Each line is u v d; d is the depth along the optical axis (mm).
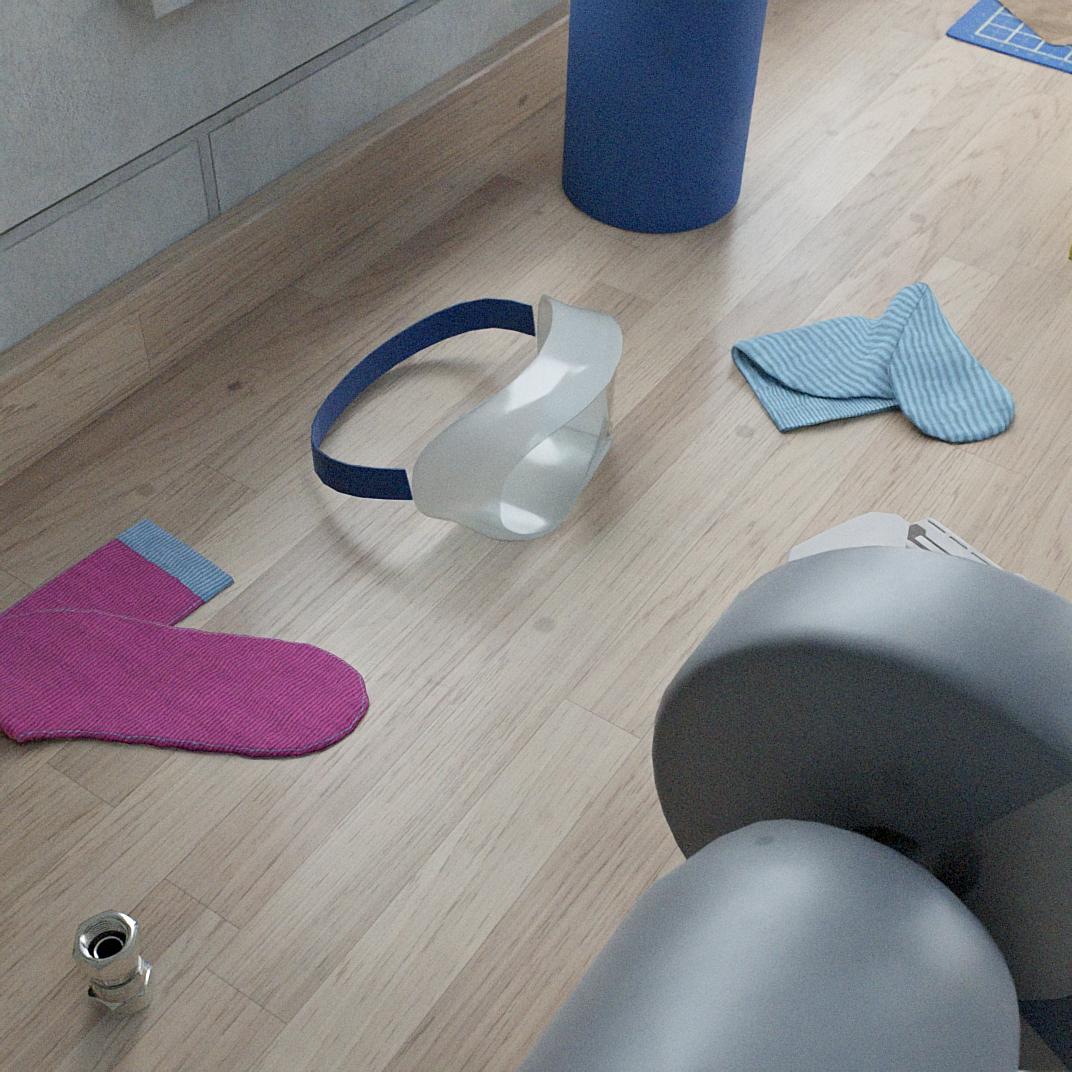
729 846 419
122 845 603
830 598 434
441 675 675
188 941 572
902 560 437
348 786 628
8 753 634
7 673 657
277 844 606
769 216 974
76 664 663
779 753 460
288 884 593
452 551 734
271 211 848
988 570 427
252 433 793
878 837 466
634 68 875
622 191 936
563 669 681
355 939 576
